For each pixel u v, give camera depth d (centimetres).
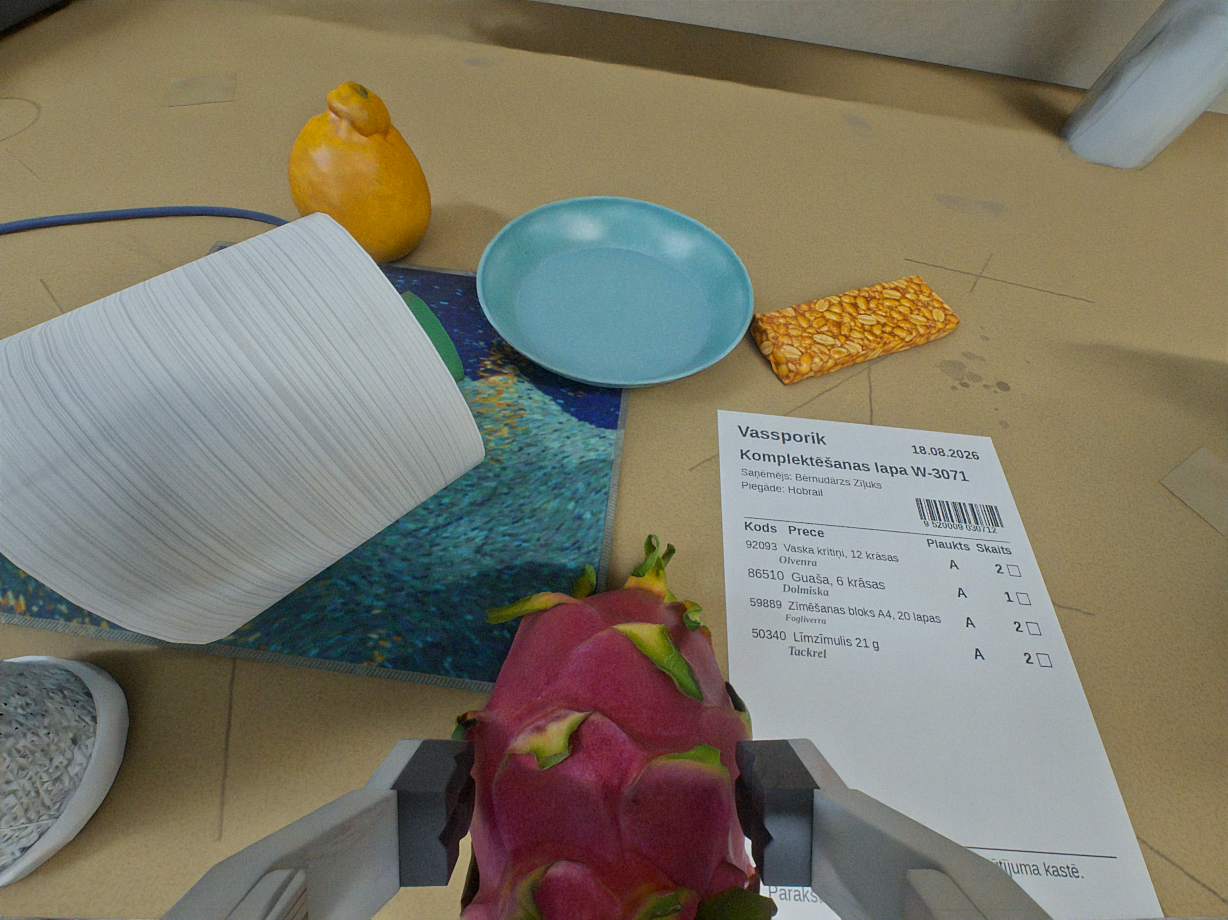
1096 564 20.7
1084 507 22.1
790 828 7.6
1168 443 24.2
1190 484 23.0
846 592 19.4
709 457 22.2
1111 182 36.6
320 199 22.1
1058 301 29.2
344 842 6.8
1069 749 17.0
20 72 35.4
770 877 7.6
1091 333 27.9
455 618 17.8
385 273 26.4
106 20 40.2
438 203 30.2
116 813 14.6
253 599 13.4
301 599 17.8
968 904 5.3
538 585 18.5
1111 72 35.6
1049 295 29.4
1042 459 23.3
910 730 17.1
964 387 25.2
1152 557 21.0
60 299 24.6
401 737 16.1
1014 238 32.1
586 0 46.6
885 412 24.1
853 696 17.5
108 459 10.1
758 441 22.8
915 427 23.8
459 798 8.7
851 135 37.5
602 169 33.1
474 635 17.5
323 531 13.5
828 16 44.4
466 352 24.0
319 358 11.8
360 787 15.4
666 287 26.7
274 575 13.3
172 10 41.7
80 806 13.8
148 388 10.4
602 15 46.0
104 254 26.4
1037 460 23.2
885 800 16.0
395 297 12.5
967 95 42.3
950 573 20.1
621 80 39.7
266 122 33.7
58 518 9.7
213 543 11.5
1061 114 41.8
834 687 17.6
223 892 5.5
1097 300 29.5
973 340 27.0
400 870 7.6
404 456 13.8
